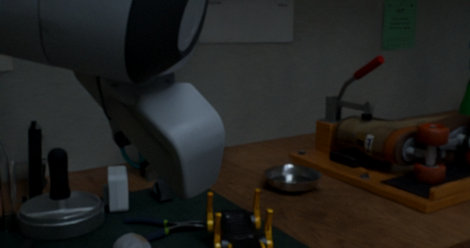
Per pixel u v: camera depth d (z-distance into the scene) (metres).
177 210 0.846
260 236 0.651
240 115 1.274
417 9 1.564
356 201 0.897
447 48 1.680
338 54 1.418
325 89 1.415
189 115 0.403
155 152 0.432
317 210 0.856
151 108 0.402
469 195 0.900
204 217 0.817
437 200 0.854
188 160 0.393
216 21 1.184
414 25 1.565
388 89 1.558
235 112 1.264
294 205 0.878
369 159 1.046
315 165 1.066
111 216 0.820
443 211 0.853
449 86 1.723
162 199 0.876
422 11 1.578
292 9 1.298
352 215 0.835
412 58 1.593
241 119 1.278
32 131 0.909
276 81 1.316
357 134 1.027
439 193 0.852
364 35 1.460
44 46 0.258
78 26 0.245
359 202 0.893
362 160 1.035
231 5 1.199
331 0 1.368
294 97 1.359
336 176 1.014
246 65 1.256
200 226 0.761
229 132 1.265
